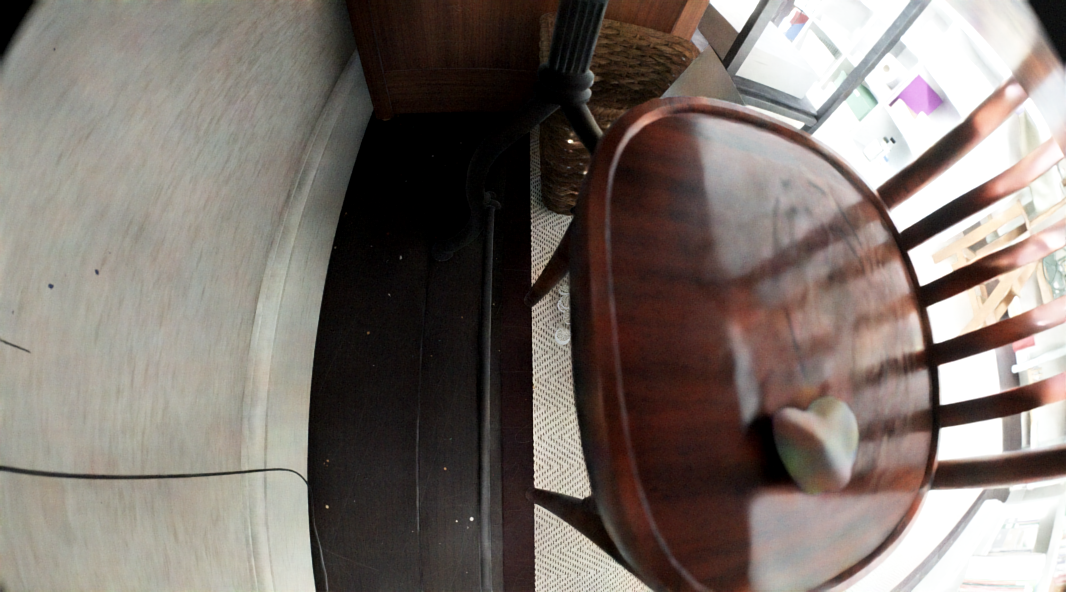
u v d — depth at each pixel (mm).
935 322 849
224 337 354
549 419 602
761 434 170
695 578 142
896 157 958
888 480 169
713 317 185
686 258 193
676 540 147
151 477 181
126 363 187
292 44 375
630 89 645
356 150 713
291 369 507
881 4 552
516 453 579
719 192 213
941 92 550
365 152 722
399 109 728
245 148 348
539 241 694
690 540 148
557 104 320
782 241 212
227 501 321
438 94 697
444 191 710
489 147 394
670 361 174
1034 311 82
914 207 901
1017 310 1009
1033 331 83
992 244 694
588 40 250
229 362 364
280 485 437
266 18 286
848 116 1010
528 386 613
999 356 989
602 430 153
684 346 177
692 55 526
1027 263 87
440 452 571
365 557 500
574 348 191
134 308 199
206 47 206
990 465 109
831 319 202
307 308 563
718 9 604
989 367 905
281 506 429
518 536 540
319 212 579
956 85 386
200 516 262
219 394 339
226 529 304
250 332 415
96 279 146
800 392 182
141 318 209
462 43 573
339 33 512
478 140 760
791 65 584
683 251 194
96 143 112
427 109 739
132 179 171
